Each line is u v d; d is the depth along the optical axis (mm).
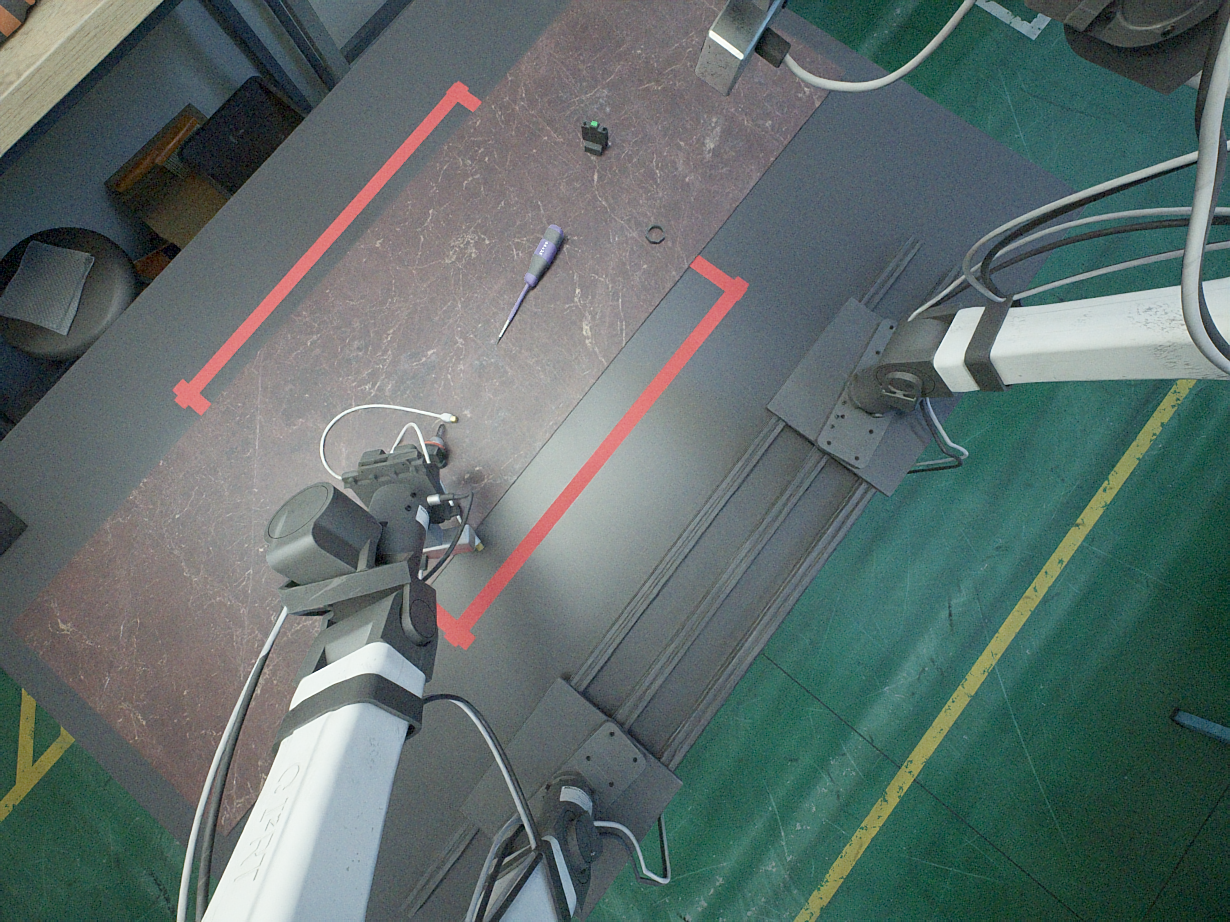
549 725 501
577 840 371
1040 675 1335
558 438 567
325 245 606
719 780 1321
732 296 584
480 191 608
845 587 1379
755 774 1321
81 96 699
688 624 516
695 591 540
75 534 567
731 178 601
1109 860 1273
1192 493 1388
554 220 600
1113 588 1360
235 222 614
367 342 585
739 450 560
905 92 613
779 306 581
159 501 566
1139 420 1419
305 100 1402
